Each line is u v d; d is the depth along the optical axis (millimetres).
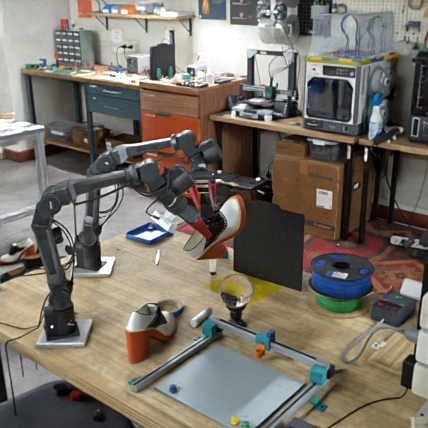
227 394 1555
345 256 2036
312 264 1978
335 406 1536
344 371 1669
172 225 1735
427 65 4192
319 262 1996
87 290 2112
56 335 1815
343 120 4068
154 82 4856
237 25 5068
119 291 2103
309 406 1518
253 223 2106
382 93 3925
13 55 5929
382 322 1896
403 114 4396
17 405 1971
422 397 1564
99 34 6126
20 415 1928
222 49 5233
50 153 6489
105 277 2200
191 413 1499
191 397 1545
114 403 1588
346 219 4281
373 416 1500
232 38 5136
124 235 2550
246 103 4641
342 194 4258
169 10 5348
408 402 1547
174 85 4717
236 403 1522
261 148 5271
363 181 4121
